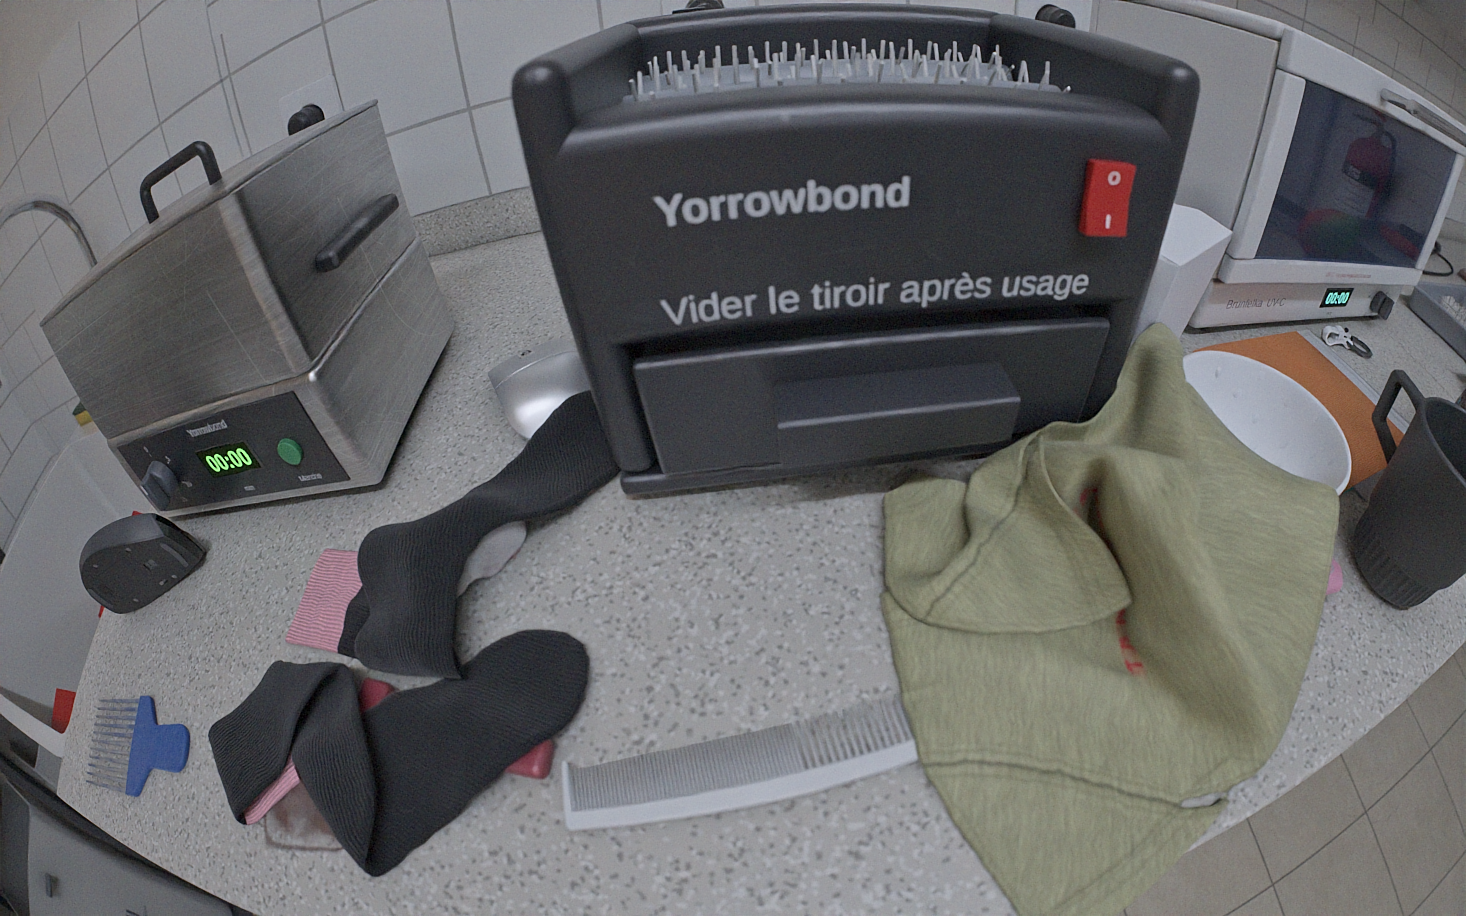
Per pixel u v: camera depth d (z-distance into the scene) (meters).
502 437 0.324
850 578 0.255
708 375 0.232
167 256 0.149
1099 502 0.241
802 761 0.194
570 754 0.193
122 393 0.177
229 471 0.240
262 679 0.186
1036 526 0.258
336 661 0.208
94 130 0.226
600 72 0.193
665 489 0.279
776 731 0.204
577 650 0.222
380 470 0.282
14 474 0.311
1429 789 0.699
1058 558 0.244
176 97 0.286
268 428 0.232
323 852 0.139
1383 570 0.213
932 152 0.185
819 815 0.180
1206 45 0.291
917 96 0.177
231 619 0.212
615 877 0.159
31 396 0.350
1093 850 0.161
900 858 0.168
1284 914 0.630
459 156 0.484
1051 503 0.244
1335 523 0.207
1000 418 0.238
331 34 0.343
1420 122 0.260
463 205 0.513
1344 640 0.208
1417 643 0.196
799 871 0.165
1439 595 0.214
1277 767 0.172
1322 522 0.208
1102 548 0.228
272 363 0.210
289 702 0.170
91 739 0.113
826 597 0.248
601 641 0.230
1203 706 0.183
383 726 0.177
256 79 0.332
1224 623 0.166
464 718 0.186
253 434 0.231
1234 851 0.760
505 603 0.241
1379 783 0.764
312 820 0.148
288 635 0.210
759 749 0.197
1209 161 0.328
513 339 0.402
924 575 0.241
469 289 0.470
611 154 0.168
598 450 0.309
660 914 0.151
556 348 0.344
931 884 0.160
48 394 0.378
